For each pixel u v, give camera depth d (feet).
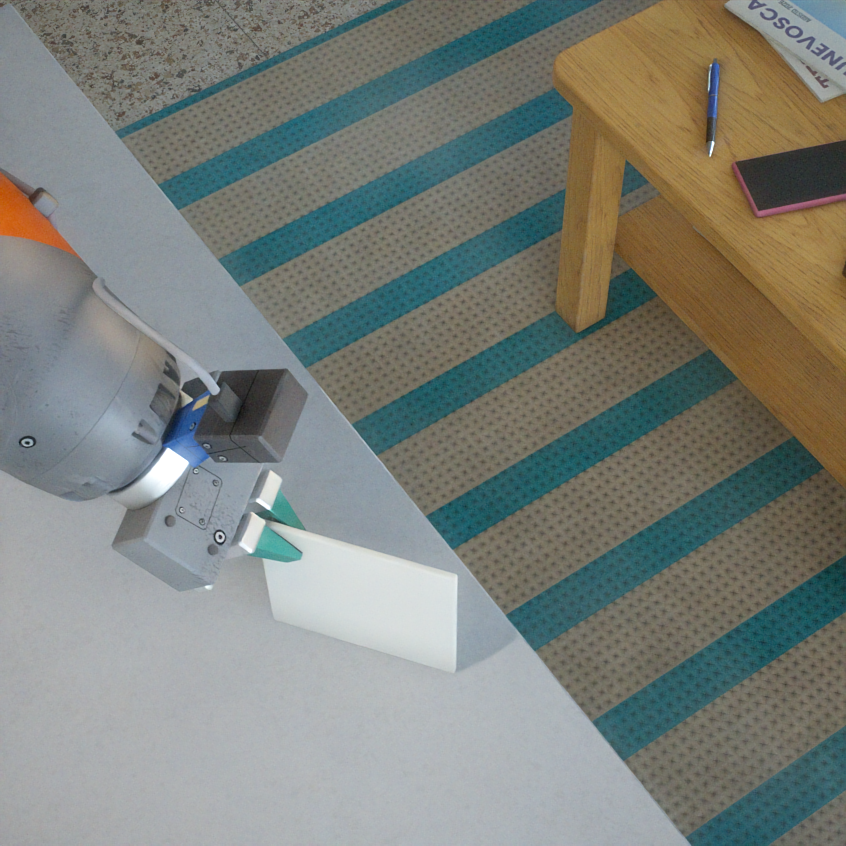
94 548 3.448
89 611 3.367
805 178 5.557
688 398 6.824
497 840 3.095
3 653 3.317
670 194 5.616
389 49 7.958
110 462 2.729
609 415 6.781
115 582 3.403
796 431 6.169
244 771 3.175
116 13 8.134
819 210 5.519
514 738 3.207
